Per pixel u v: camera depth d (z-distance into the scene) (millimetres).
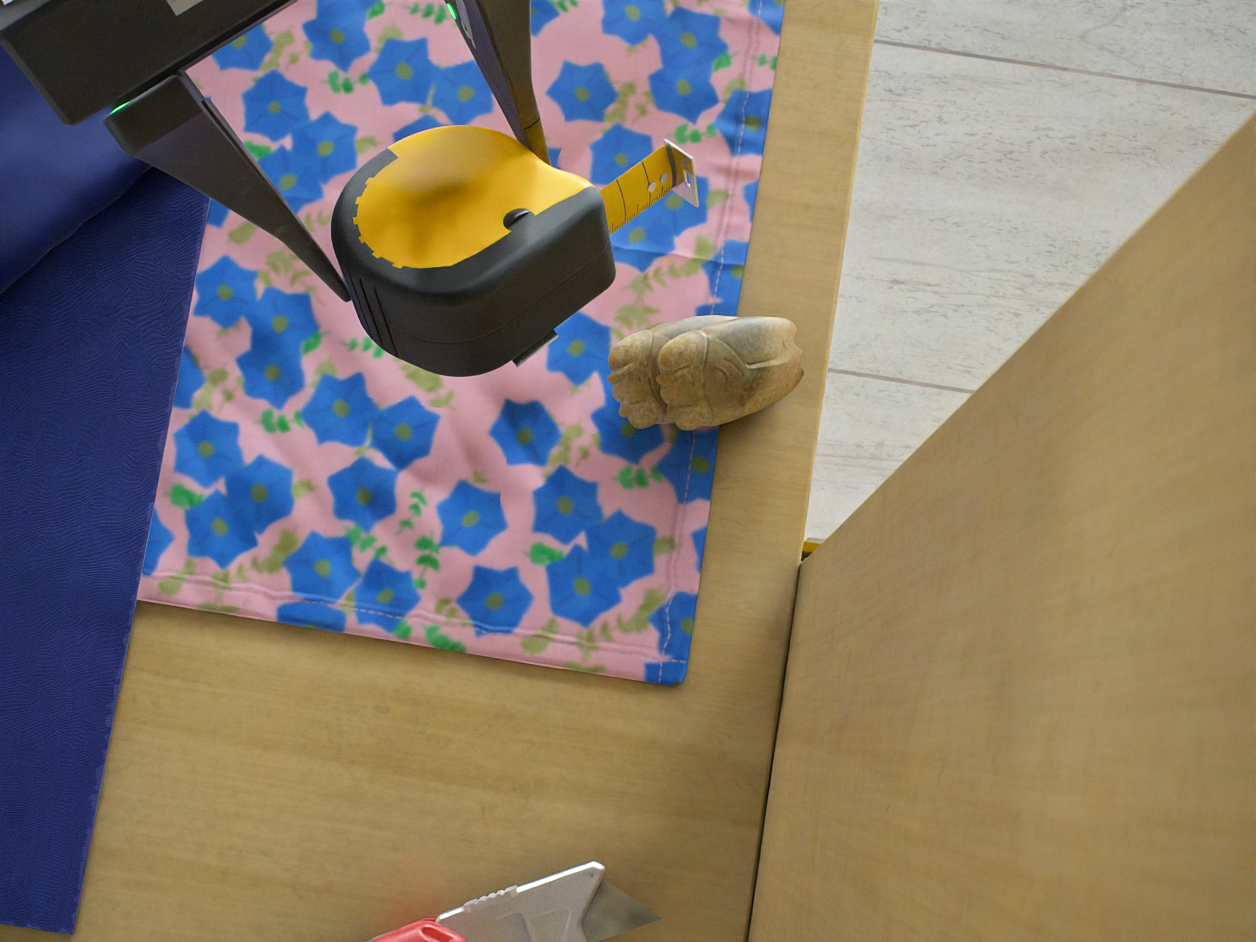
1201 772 149
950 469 303
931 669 291
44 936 548
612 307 581
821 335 581
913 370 1500
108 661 560
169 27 348
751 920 548
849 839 357
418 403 575
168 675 561
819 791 421
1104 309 209
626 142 590
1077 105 1540
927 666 295
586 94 593
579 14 598
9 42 335
